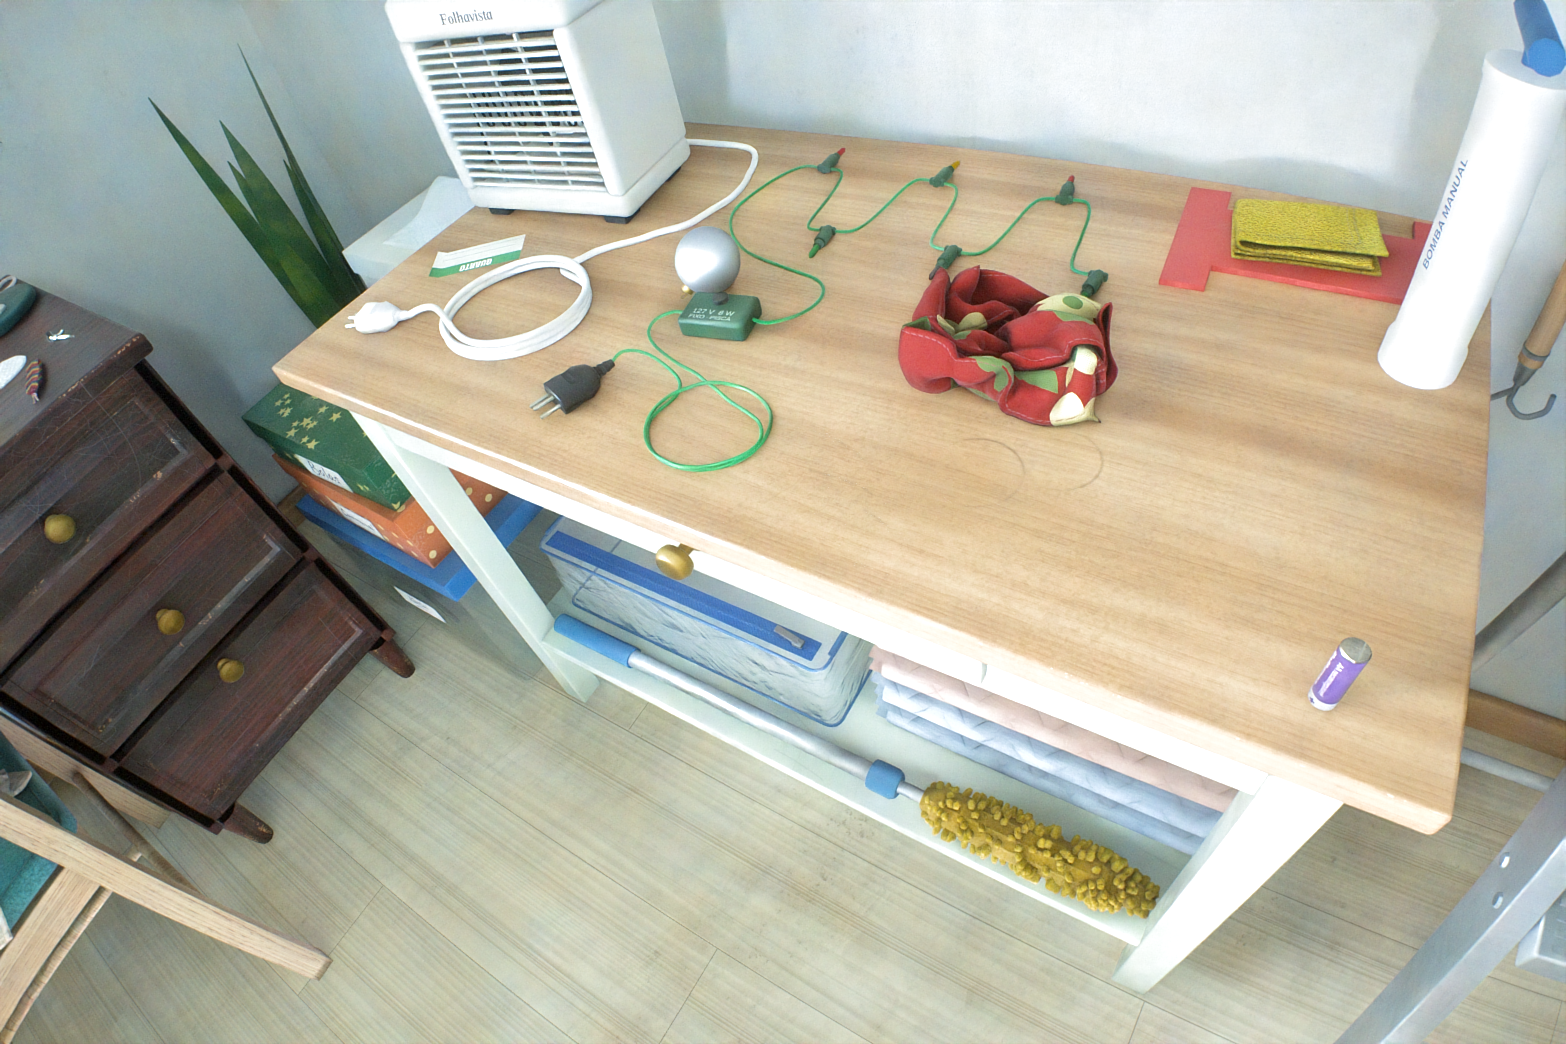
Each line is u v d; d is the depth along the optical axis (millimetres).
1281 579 445
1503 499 789
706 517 554
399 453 881
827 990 986
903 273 695
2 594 822
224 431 1547
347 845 1226
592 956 1061
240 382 1546
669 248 792
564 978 1048
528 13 676
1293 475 488
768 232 777
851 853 1091
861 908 1043
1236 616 436
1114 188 724
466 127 817
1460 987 395
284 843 1245
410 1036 1026
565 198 832
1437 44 550
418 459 904
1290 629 425
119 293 1305
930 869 1059
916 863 1067
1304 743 385
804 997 985
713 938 1051
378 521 1109
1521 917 358
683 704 1069
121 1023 1081
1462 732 370
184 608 1021
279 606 1143
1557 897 343
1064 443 539
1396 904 911
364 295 851
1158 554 471
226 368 1513
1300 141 666
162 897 877
